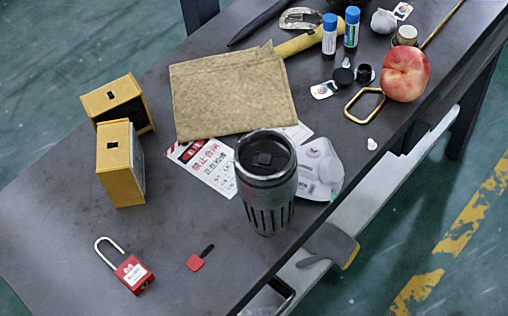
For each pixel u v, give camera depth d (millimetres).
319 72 1034
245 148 762
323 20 978
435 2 1120
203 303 808
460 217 1779
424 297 1643
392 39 1039
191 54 1083
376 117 969
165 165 946
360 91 994
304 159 868
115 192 870
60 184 940
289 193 756
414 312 1620
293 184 751
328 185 868
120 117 923
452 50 1043
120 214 900
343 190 897
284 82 1016
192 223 882
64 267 854
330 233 1525
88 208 910
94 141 985
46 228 895
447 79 1033
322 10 1126
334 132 958
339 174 868
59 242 879
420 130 1233
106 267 850
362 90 995
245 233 866
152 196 914
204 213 890
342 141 946
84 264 855
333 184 870
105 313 809
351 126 962
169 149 962
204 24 1127
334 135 954
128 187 863
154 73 1063
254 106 986
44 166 963
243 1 1157
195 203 901
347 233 1541
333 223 1561
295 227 865
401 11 1106
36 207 918
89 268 851
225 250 853
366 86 1008
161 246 864
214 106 992
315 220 871
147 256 856
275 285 1443
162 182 928
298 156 873
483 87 1571
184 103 1001
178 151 958
